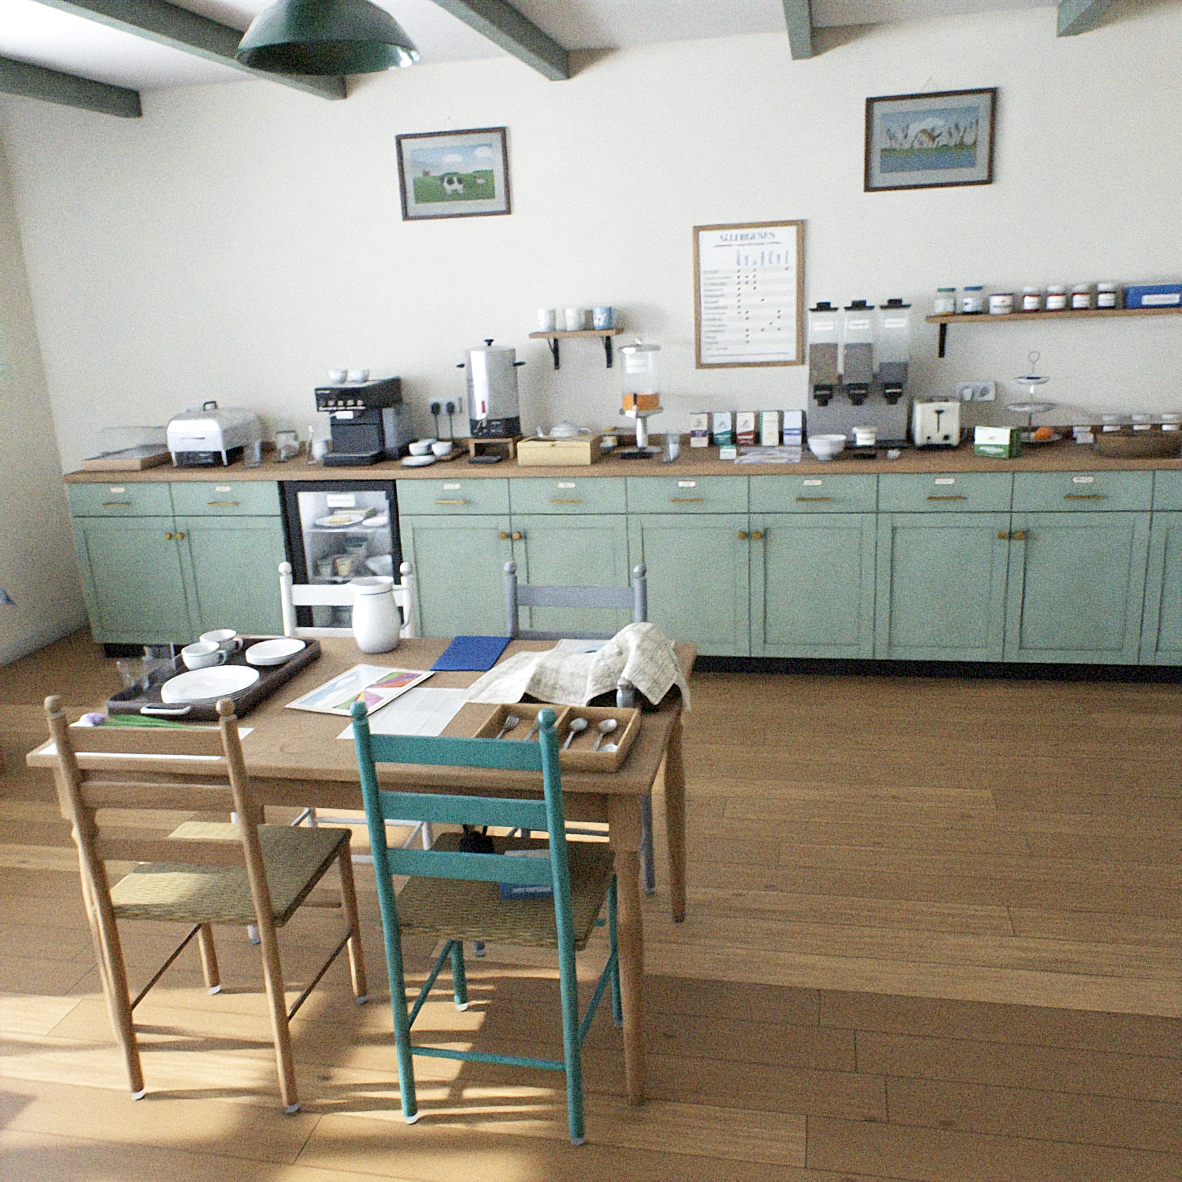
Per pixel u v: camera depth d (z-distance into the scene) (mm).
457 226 4951
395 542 4819
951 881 3060
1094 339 4560
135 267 5310
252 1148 2228
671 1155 2158
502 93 4758
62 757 2135
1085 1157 2104
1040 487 4204
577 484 4563
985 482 4239
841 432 4765
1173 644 4265
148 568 5078
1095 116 4340
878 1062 2381
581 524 4601
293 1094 2307
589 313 4941
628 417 5034
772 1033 2488
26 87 4360
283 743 2290
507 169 4829
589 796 2121
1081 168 4399
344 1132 2258
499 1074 2401
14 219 5341
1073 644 4340
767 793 3627
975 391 4669
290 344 5261
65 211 5303
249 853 2142
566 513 4607
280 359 5291
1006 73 4361
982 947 2761
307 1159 2193
